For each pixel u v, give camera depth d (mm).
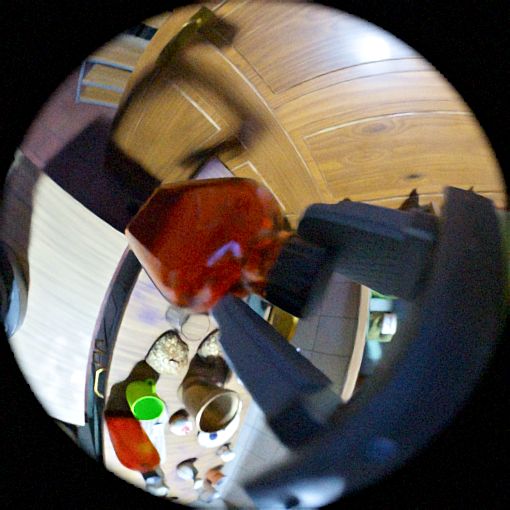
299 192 656
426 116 182
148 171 740
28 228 103
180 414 317
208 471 282
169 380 326
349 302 585
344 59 170
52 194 142
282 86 300
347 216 51
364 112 291
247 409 530
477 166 152
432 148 249
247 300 569
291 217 817
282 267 57
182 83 316
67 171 527
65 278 173
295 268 54
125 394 224
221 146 541
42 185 117
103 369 255
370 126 316
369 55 127
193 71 270
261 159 560
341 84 239
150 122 456
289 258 56
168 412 292
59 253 165
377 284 58
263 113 392
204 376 410
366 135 348
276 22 115
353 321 539
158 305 343
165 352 308
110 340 359
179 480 178
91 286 217
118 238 268
